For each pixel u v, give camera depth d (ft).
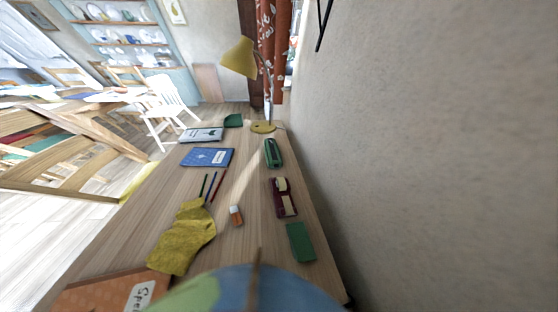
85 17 5.510
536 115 0.255
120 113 5.039
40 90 2.902
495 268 0.311
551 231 0.248
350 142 0.789
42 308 0.640
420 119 0.440
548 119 0.245
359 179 0.733
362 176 0.709
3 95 3.313
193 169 1.404
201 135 1.822
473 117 0.331
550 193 0.247
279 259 0.800
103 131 3.352
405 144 0.490
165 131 5.976
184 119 7.273
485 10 0.305
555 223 0.244
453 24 0.355
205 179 1.276
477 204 0.332
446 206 0.389
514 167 0.281
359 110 0.705
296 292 0.257
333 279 0.731
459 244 0.367
